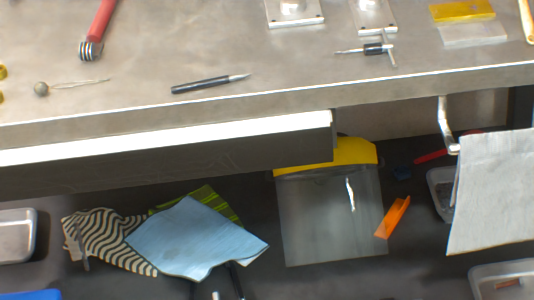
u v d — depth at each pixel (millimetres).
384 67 1461
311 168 2149
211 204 2347
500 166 1471
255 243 2241
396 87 1453
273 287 2147
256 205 2339
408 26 1535
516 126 2433
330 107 1463
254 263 2203
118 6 1636
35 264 2244
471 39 1489
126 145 1464
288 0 1569
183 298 2141
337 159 2148
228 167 1536
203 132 1468
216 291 2119
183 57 1515
